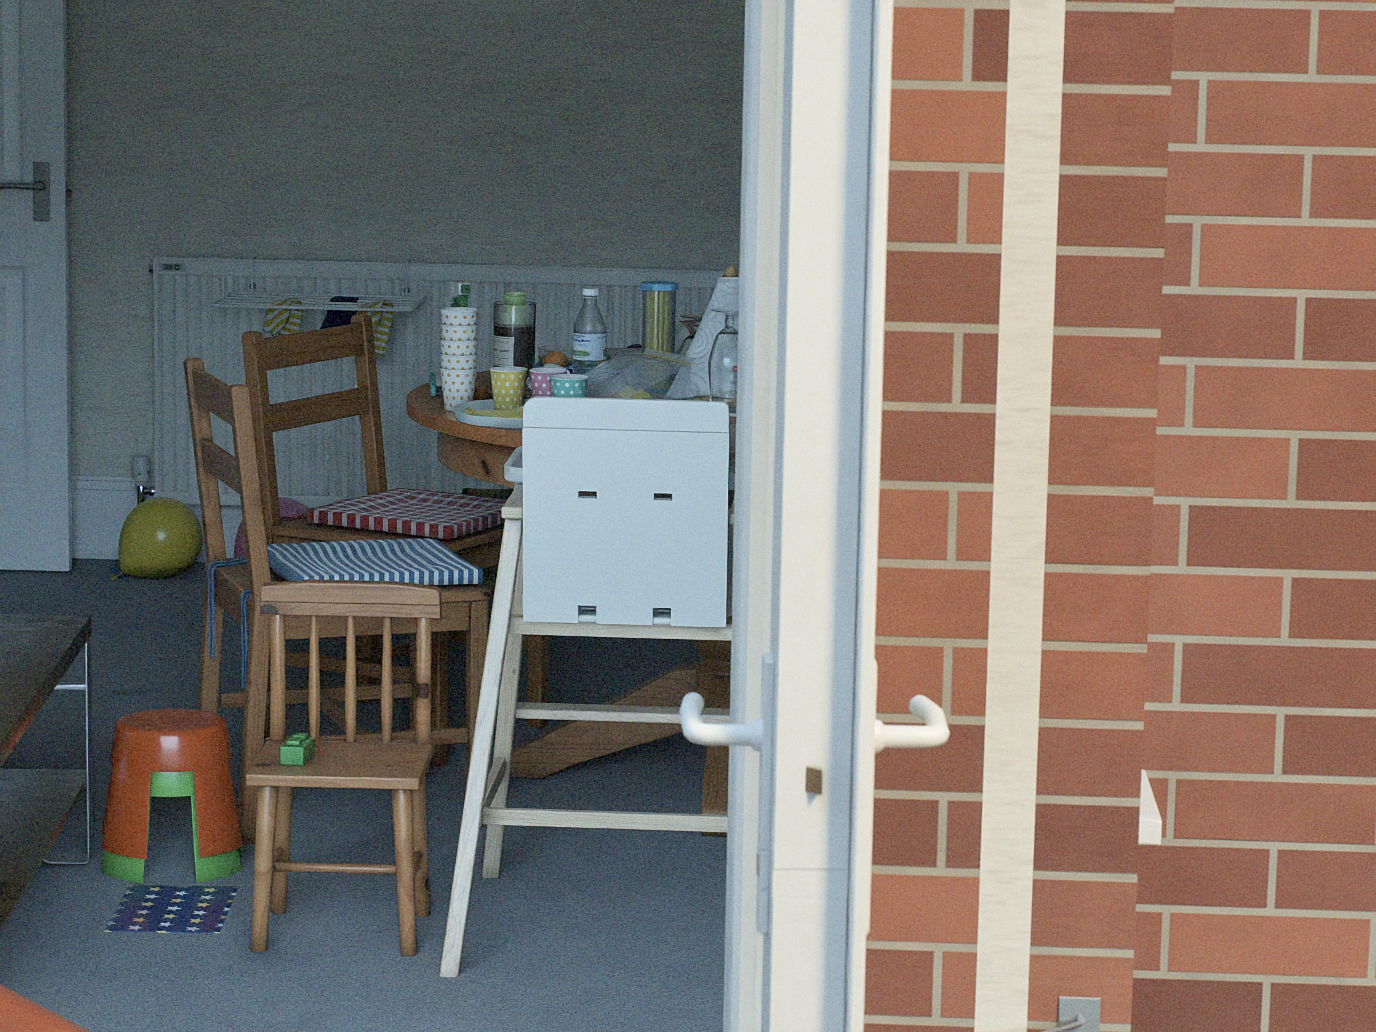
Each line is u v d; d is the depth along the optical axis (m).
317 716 5.602
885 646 3.187
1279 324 3.534
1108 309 3.122
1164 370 3.549
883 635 3.185
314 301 8.454
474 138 8.632
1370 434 3.548
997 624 3.177
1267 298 3.530
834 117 2.383
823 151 2.386
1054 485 3.152
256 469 5.976
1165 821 3.629
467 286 6.291
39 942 5.467
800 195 2.391
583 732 6.585
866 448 2.398
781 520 2.431
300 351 6.906
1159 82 3.085
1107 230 3.110
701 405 5.263
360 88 8.627
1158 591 3.588
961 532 3.165
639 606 5.369
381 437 7.150
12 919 5.592
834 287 2.403
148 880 5.841
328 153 8.659
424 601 5.557
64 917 5.610
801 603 2.441
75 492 8.826
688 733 2.508
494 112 8.618
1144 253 3.112
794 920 2.480
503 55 8.592
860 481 2.432
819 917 2.481
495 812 5.453
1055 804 3.203
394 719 7.090
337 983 5.284
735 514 3.128
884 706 3.197
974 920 3.226
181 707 7.162
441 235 8.678
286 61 8.626
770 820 2.505
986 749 3.198
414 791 5.599
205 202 8.698
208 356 8.679
